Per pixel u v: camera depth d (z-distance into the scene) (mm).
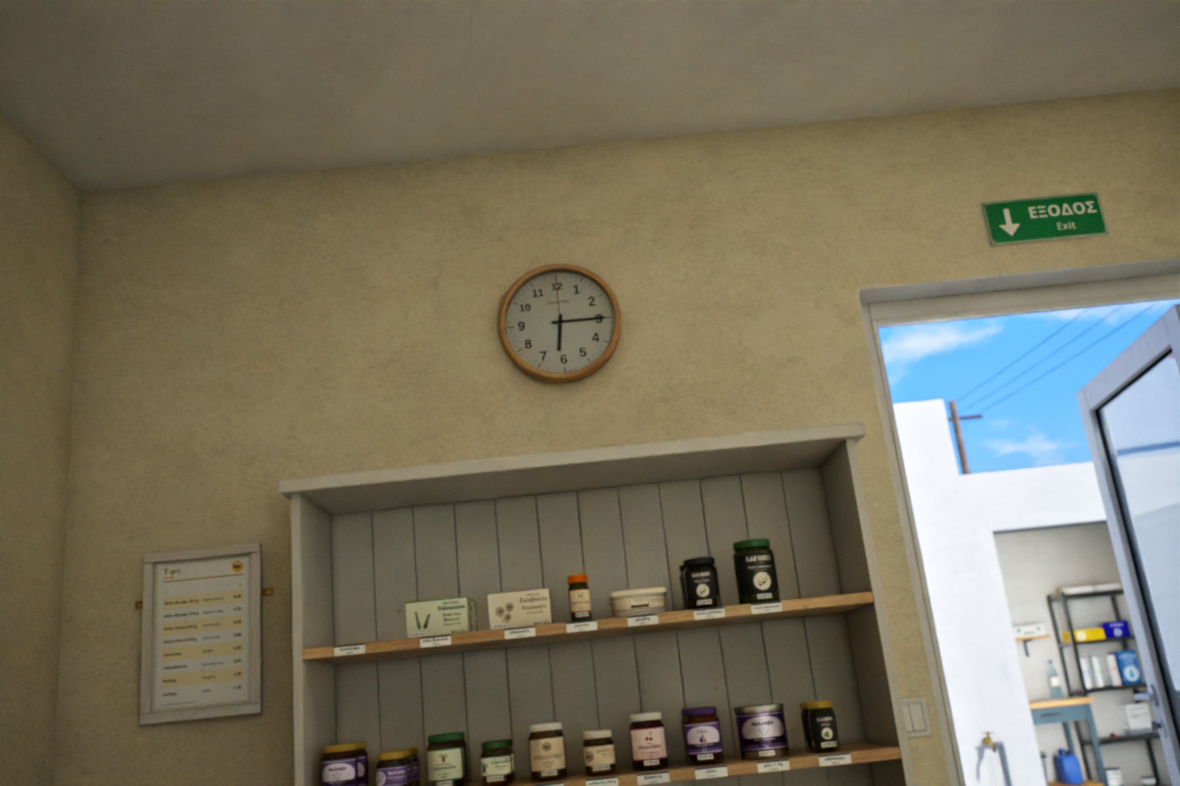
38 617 2275
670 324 2555
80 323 2584
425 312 2576
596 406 2497
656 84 2473
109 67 2211
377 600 2358
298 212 2662
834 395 2494
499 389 2514
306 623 2126
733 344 2537
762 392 2500
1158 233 2602
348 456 2472
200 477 2463
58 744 2292
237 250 2634
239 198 2677
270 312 2583
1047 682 8741
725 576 2360
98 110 2355
